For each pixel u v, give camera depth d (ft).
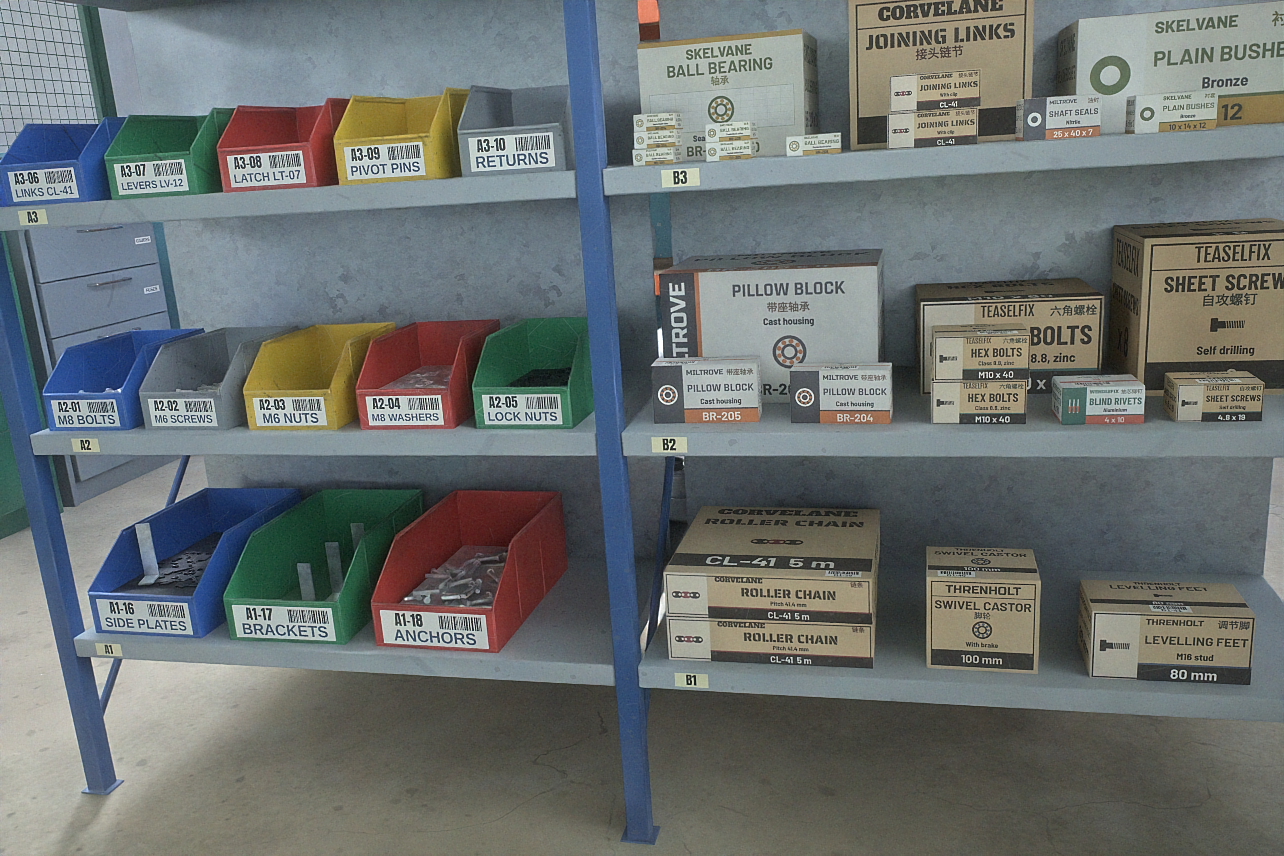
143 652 6.001
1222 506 5.811
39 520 5.919
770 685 5.165
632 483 6.569
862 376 4.813
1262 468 5.714
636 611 5.305
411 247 6.500
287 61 6.374
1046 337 5.115
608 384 4.949
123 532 6.343
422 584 6.138
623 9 5.855
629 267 6.222
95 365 6.172
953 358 4.680
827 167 4.484
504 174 4.887
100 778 6.315
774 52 5.052
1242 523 5.810
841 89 5.705
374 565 6.098
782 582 5.110
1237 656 4.727
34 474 5.845
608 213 4.823
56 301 11.692
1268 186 5.363
